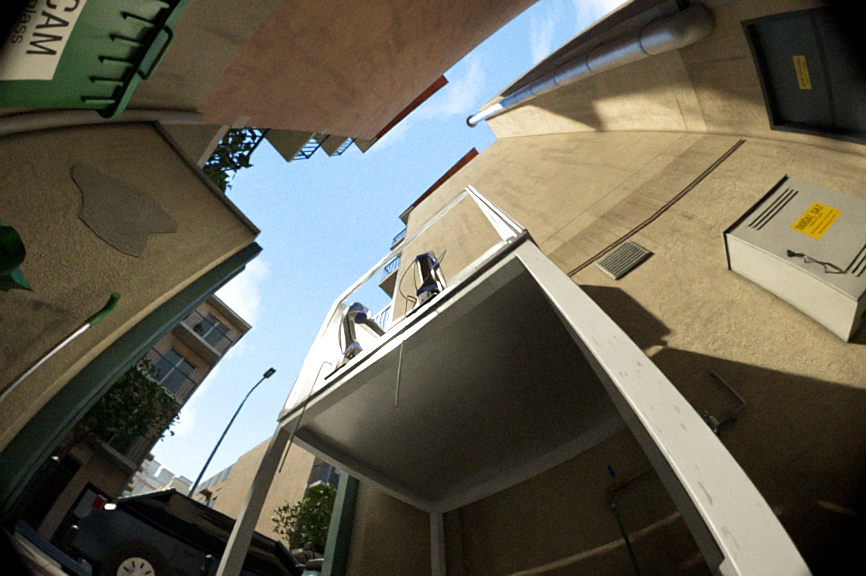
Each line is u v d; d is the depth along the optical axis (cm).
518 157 637.5
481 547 127.1
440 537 119.6
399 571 106.9
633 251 199.4
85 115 85.3
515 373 91.7
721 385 102.7
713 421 83.9
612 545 91.5
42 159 65.5
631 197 247.8
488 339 84.7
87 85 39.4
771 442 72.2
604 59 251.5
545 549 107.9
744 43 125.3
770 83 130.1
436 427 103.8
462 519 141.0
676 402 23.6
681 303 145.9
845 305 60.4
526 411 101.2
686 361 123.3
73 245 70.9
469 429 105.0
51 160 69.5
